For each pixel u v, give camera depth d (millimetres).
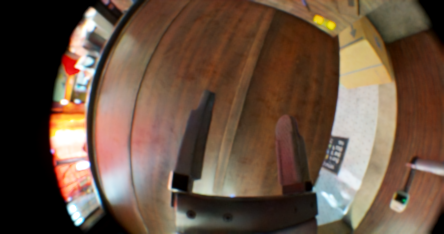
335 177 1162
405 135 431
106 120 233
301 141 108
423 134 235
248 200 55
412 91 347
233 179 345
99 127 217
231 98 332
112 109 242
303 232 52
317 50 371
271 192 368
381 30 444
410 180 115
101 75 194
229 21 311
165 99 296
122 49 221
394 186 408
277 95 353
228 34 315
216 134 330
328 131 392
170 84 296
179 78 300
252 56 328
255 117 346
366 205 594
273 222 51
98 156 213
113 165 247
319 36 371
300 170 91
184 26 283
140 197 281
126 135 263
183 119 311
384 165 583
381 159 635
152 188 295
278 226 51
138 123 279
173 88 299
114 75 228
